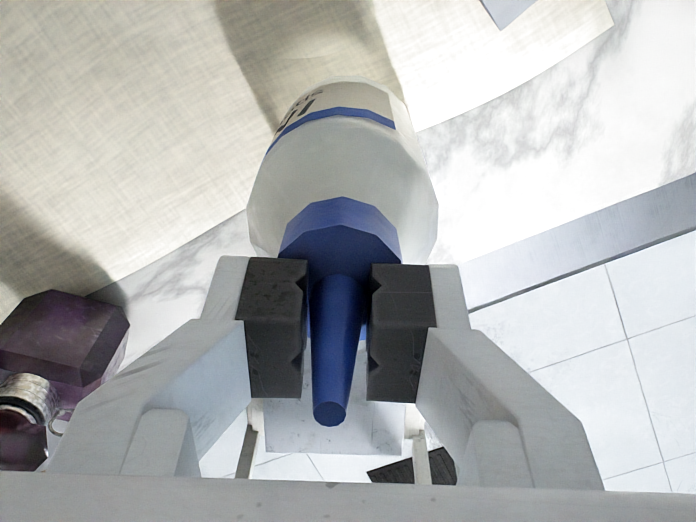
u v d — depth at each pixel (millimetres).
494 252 230
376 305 90
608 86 190
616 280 1249
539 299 1272
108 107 193
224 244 216
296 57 185
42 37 184
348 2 178
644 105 192
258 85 189
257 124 195
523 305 1279
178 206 208
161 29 182
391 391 96
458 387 83
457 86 189
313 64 186
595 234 226
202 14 180
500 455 68
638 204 220
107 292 225
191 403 81
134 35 183
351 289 99
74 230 213
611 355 1336
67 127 196
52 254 217
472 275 234
